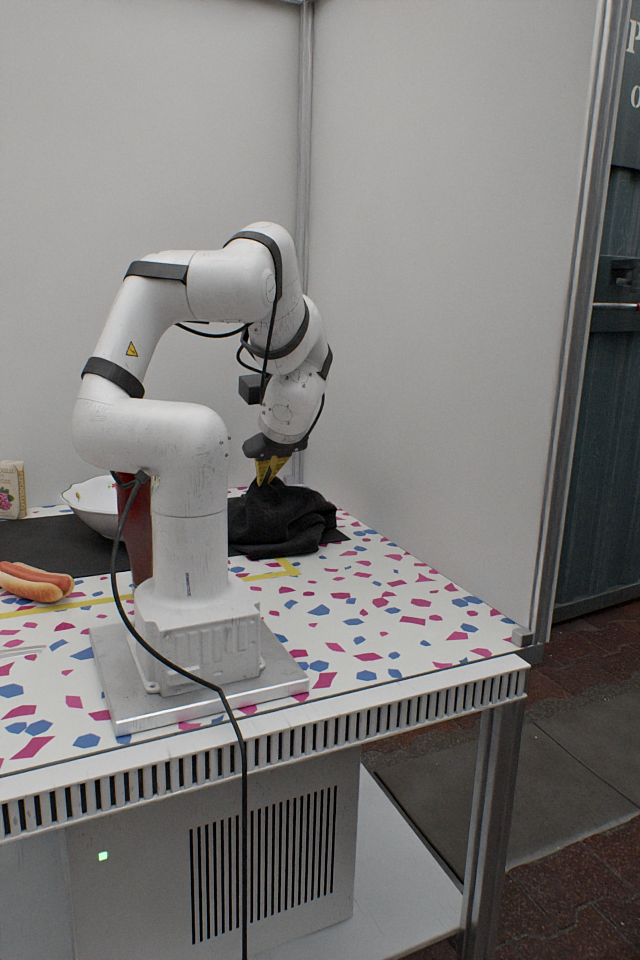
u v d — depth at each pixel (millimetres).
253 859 904
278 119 1317
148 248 1277
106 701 702
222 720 682
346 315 1261
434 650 827
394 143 1067
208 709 685
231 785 859
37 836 1141
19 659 780
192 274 759
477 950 969
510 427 878
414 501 1103
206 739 657
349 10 1157
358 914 1016
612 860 1419
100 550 1100
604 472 2374
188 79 1234
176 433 674
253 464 1476
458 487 991
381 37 1075
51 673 754
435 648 832
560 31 749
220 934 912
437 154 969
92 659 785
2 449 1258
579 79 731
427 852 1132
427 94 979
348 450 1301
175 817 835
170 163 1256
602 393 2267
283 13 1273
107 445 695
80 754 626
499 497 910
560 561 2367
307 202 1362
